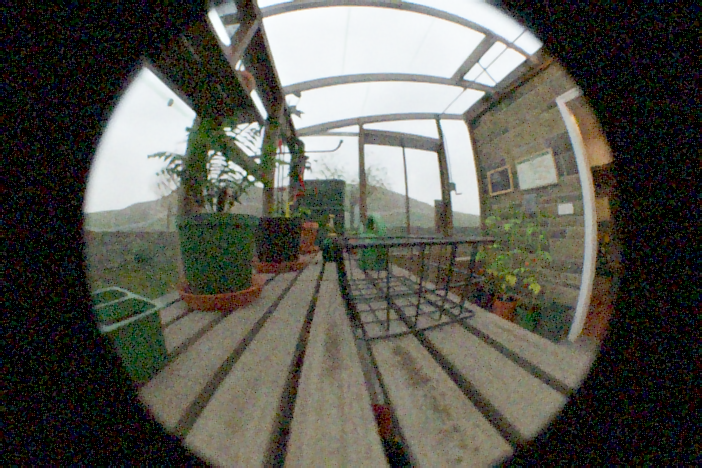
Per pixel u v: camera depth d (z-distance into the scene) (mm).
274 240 467
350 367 119
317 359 129
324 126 1651
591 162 1048
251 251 265
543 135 901
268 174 909
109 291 71
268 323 186
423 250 152
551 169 904
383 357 131
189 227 182
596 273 1082
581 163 595
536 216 1156
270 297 276
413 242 148
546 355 75
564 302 795
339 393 91
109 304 52
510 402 53
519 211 1276
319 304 258
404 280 372
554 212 948
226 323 169
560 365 57
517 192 1367
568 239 819
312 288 339
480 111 1582
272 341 150
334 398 86
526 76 772
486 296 1544
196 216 181
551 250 993
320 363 124
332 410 76
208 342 124
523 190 1286
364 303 262
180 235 187
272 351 133
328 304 259
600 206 1004
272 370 108
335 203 1231
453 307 210
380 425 315
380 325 191
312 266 583
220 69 180
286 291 344
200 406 58
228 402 65
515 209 1330
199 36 93
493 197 1727
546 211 1037
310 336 166
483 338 141
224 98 263
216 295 188
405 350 137
